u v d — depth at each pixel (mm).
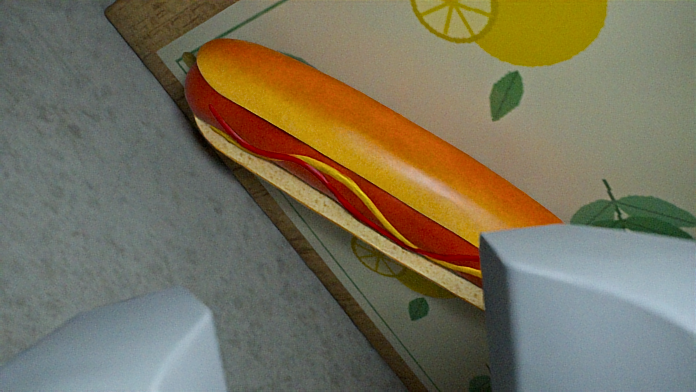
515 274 78
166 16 268
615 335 65
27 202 261
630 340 63
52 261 265
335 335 353
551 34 194
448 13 206
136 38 286
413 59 224
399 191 221
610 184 219
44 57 273
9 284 253
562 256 79
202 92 237
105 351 71
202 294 305
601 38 188
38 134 267
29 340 255
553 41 195
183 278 300
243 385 313
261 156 242
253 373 317
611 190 220
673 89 188
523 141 224
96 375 64
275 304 331
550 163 225
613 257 75
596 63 194
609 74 194
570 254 80
